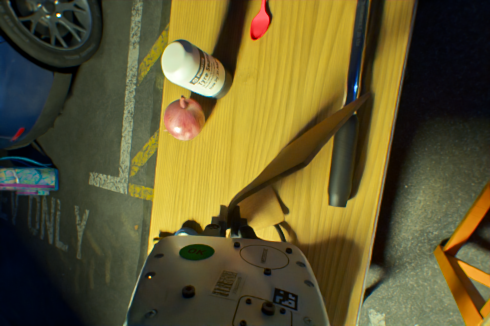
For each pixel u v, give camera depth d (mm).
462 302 537
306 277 147
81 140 2131
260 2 480
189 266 144
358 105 283
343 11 409
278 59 465
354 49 376
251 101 494
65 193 2274
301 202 450
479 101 904
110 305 1988
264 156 483
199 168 560
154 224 633
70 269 2262
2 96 1555
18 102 1632
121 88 1862
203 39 546
